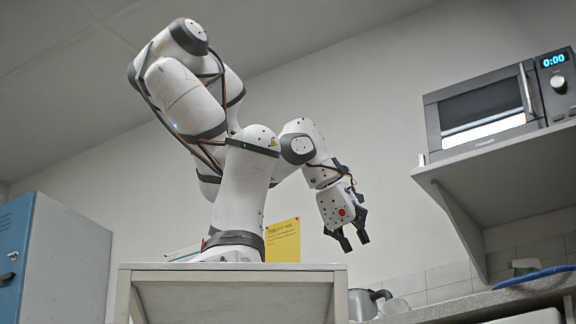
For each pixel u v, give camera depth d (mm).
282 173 2166
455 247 2625
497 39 2790
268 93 3367
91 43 3269
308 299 1740
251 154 1821
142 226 3537
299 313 1807
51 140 3895
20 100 3611
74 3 3049
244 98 3441
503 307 1919
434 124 2373
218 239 1802
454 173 2290
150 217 3526
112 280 3532
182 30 1917
